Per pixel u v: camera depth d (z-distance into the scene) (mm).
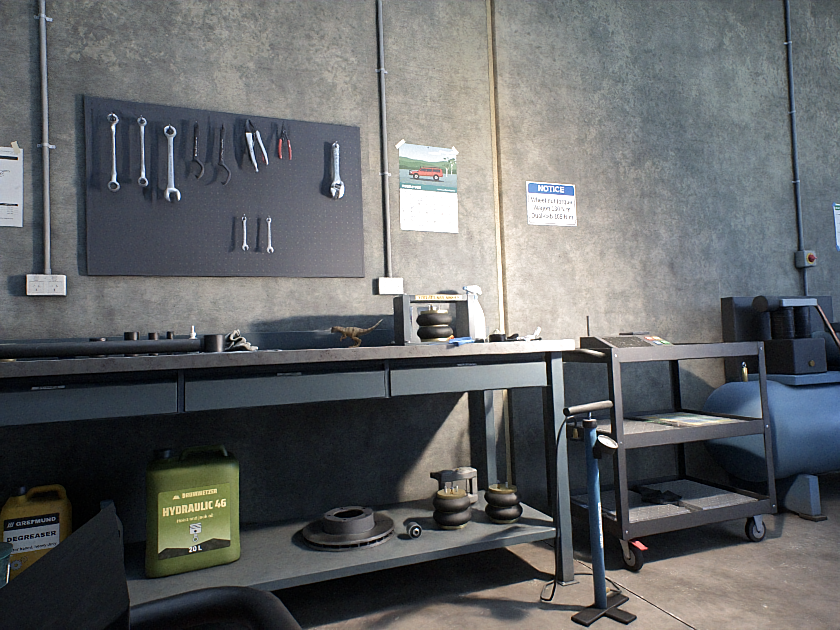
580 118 3047
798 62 3677
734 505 2336
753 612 1828
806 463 2710
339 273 2501
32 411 1522
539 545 2456
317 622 1851
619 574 2135
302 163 2473
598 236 3042
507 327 2814
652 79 3242
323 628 1810
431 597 1995
